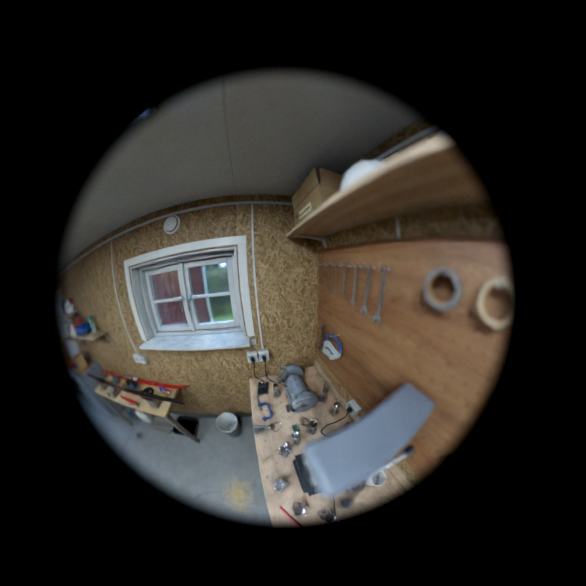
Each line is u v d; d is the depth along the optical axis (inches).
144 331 27.43
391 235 13.49
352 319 23.42
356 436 5.76
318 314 38.01
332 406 26.14
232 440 32.72
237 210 28.58
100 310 18.30
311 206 19.32
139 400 18.98
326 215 16.19
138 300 25.95
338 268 26.47
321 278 31.49
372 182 6.65
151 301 31.05
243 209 28.92
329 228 22.95
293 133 9.36
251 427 41.19
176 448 19.26
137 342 26.75
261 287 35.18
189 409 38.28
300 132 9.09
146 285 29.47
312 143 11.24
